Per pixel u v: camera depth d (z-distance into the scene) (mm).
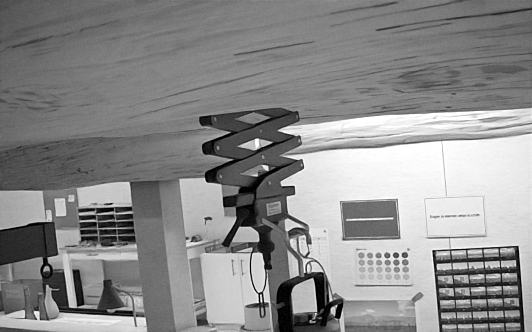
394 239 2986
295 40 816
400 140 2930
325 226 3099
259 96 986
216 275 8057
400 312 2994
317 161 3093
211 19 805
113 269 9138
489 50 808
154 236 3612
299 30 796
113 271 9141
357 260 3052
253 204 1584
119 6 831
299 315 1599
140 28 839
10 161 3610
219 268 8036
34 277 9676
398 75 890
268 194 1631
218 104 1020
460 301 2893
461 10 732
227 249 8038
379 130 2924
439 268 2919
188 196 8635
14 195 9710
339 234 3077
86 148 3433
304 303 3160
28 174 3594
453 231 2885
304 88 953
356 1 743
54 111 1060
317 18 775
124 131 2318
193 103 1012
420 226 2940
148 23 830
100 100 994
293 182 3142
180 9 806
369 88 938
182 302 3666
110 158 3397
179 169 3302
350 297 3076
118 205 8649
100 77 919
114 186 9039
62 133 1139
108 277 9179
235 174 1544
